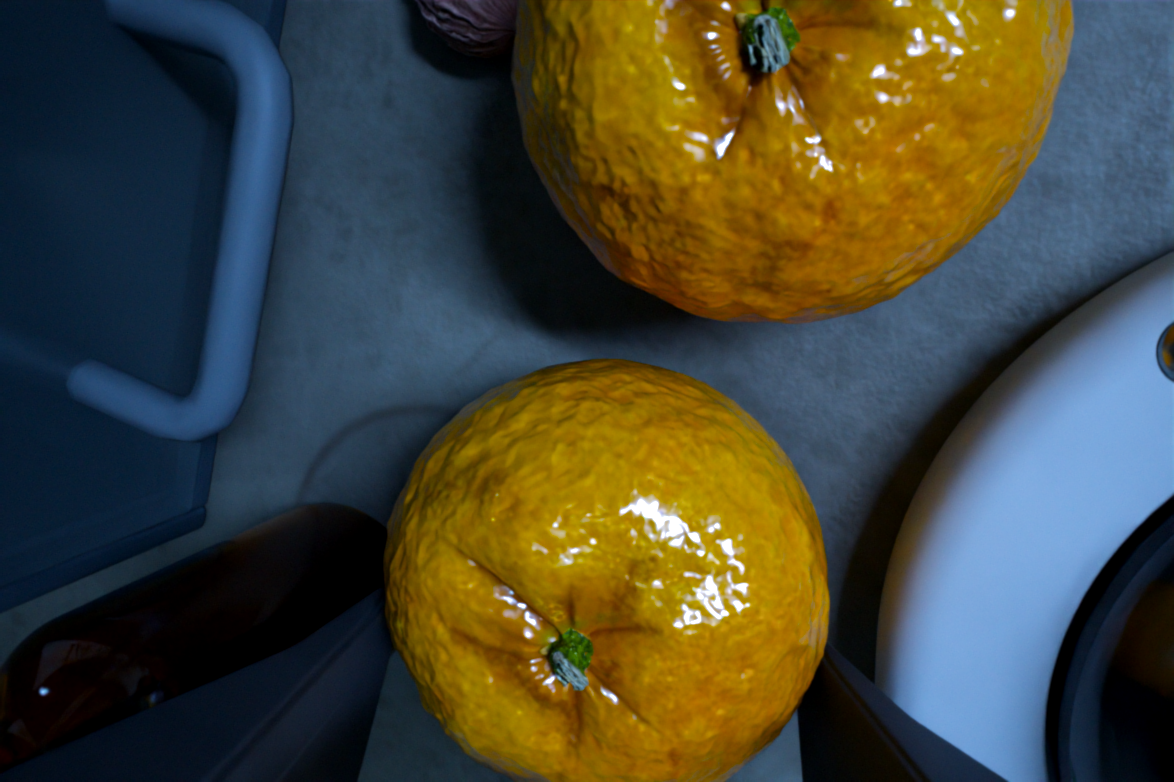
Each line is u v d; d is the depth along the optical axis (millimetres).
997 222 133
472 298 166
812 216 93
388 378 176
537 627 112
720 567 109
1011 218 132
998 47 87
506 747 115
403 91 162
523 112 111
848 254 97
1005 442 123
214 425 142
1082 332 120
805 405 149
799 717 139
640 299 155
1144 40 122
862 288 102
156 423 144
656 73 91
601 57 92
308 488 189
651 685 109
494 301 165
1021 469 122
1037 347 130
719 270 102
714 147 93
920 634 132
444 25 145
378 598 134
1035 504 123
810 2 88
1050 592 124
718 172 94
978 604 128
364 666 125
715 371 153
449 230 165
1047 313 133
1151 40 122
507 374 167
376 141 166
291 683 102
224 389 139
